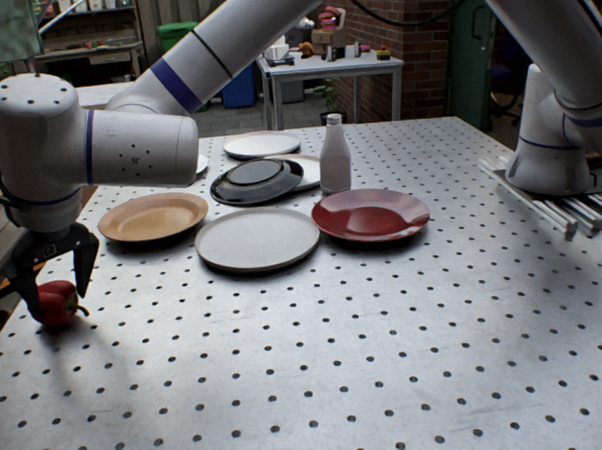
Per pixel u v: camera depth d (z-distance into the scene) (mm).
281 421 596
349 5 4103
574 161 1044
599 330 703
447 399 610
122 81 5387
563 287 810
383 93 3466
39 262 671
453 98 2985
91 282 916
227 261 941
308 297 834
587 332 702
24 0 2045
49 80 548
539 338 700
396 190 1231
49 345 750
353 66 2734
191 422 601
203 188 1321
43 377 683
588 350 667
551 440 539
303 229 1044
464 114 2693
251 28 693
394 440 559
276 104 2773
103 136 561
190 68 691
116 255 1008
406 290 835
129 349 734
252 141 1662
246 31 693
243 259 944
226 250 980
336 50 2955
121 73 5726
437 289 831
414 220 1038
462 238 987
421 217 1035
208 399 635
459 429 566
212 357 710
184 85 696
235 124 4967
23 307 849
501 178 1225
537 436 546
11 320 814
